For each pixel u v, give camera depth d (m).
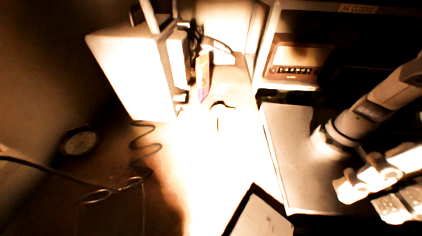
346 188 0.132
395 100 0.311
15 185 0.307
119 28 0.336
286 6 0.523
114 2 0.565
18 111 0.305
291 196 0.402
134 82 0.366
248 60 0.983
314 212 0.399
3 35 0.278
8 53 0.286
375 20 0.927
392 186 0.352
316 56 0.704
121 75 0.351
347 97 1.197
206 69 0.509
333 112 0.682
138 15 0.451
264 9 0.900
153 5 0.894
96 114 0.507
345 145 0.467
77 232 0.282
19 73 0.304
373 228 0.538
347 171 0.134
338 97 1.283
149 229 0.291
